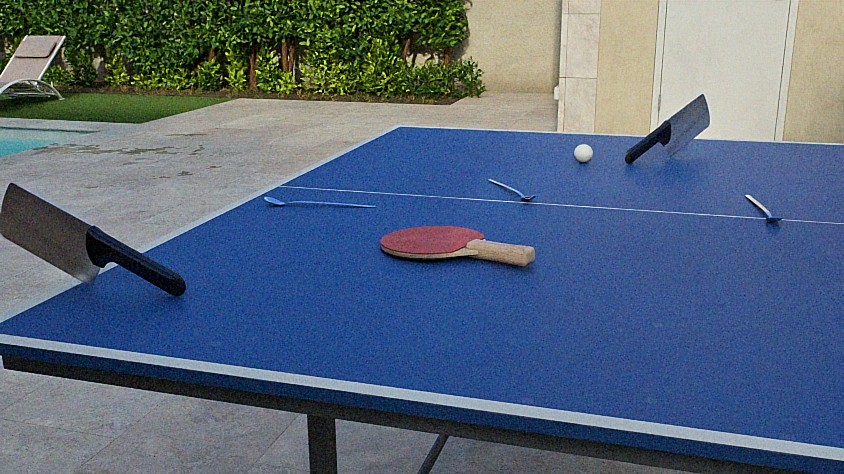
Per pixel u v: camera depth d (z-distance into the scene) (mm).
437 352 883
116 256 1050
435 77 8812
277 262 1176
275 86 10054
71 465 2076
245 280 1105
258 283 1094
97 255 1059
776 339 909
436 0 8816
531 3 8912
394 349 892
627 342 904
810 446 698
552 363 856
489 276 1113
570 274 1118
